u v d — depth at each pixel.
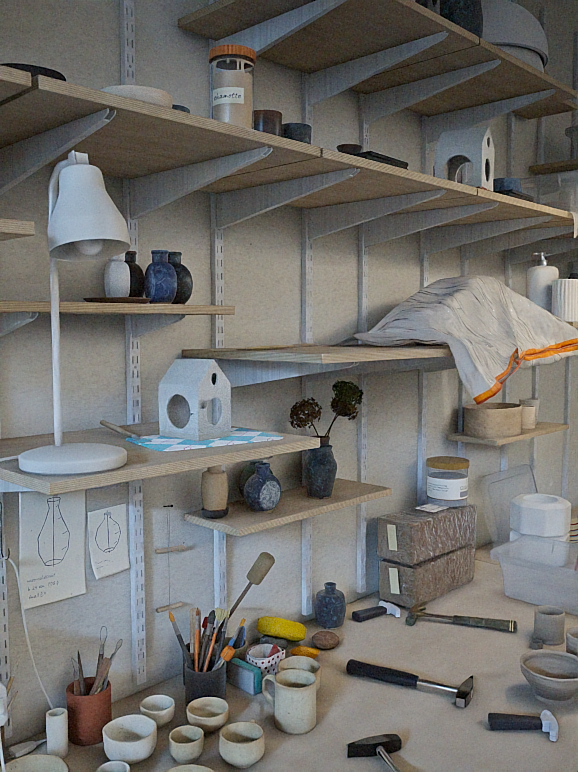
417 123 2.350
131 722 1.469
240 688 1.696
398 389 2.356
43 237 1.464
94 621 1.597
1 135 1.208
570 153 3.169
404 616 2.121
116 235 1.034
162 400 1.412
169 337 1.699
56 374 1.150
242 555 1.904
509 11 1.976
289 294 1.975
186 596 1.778
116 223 1.038
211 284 1.779
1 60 1.382
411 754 1.434
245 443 1.350
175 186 1.471
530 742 1.473
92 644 1.597
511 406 2.659
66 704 1.559
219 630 1.696
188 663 1.614
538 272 2.324
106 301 1.381
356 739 1.487
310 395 2.033
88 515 1.570
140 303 1.416
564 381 3.251
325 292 2.078
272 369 1.660
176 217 1.694
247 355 1.548
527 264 2.940
